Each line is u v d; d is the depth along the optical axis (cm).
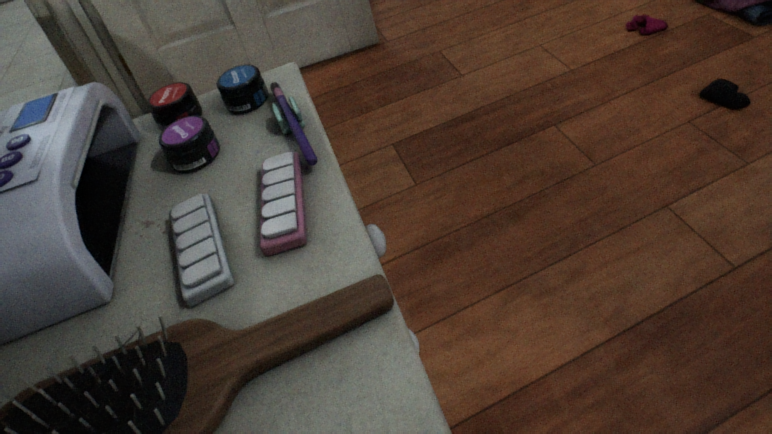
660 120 149.4
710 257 112.7
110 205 44.1
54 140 38.2
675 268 112.0
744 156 133.5
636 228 121.8
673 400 92.0
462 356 104.5
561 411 93.5
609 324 104.7
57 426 28.1
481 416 95.0
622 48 181.2
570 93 166.1
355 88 188.9
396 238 131.3
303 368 30.3
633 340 101.4
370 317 31.7
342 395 28.7
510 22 208.4
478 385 99.5
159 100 51.5
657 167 135.5
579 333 104.3
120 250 40.4
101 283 35.8
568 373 98.5
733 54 168.1
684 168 133.7
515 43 195.3
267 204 39.3
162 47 184.7
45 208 33.8
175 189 45.1
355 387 29.0
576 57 181.5
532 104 164.9
